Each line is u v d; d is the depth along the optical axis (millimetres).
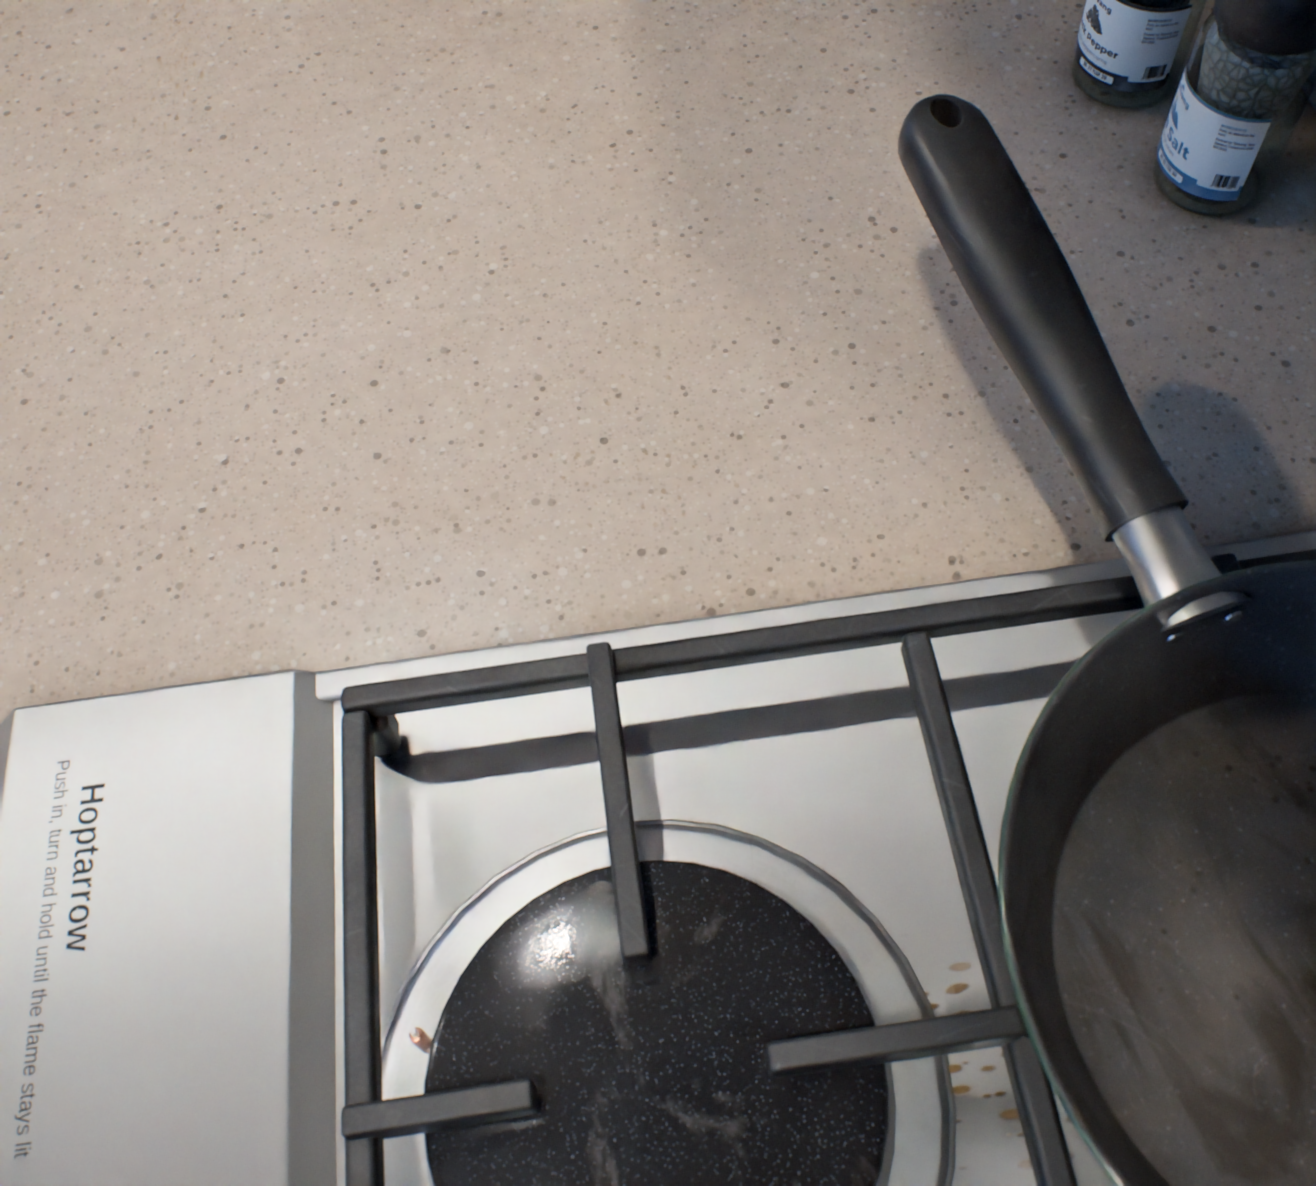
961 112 414
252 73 623
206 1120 374
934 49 610
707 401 512
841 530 479
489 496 494
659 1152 344
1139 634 354
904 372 515
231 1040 385
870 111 590
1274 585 360
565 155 585
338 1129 378
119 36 641
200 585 479
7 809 425
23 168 596
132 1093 379
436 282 550
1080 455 378
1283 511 475
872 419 504
